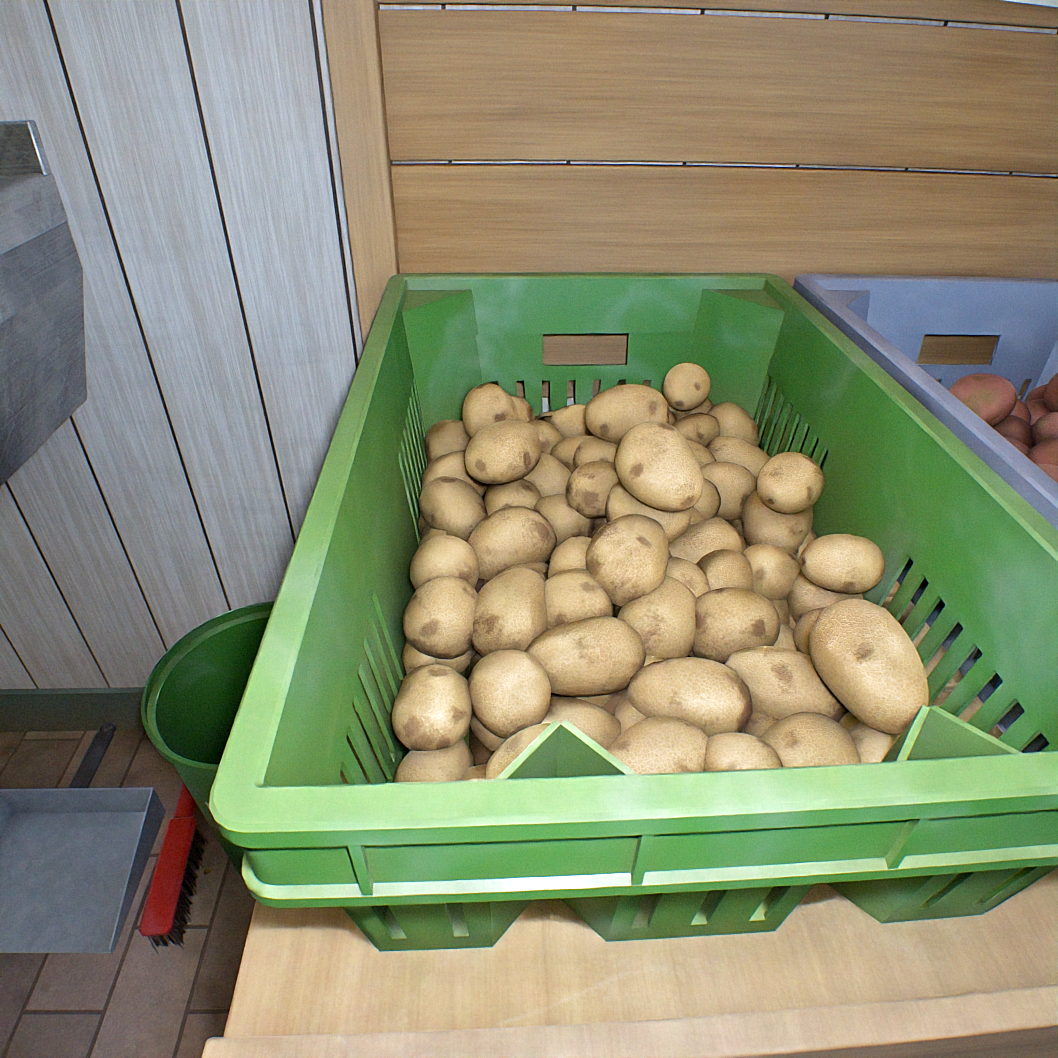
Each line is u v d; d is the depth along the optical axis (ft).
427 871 0.830
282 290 2.518
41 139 2.182
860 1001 1.119
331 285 2.517
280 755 0.849
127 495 2.999
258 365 2.683
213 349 2.635
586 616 1.513
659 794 0.777
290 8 2.021
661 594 1.519
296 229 2.397
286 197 2.334
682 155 2.249
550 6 2.053
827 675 1.256
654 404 1.797
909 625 1.492
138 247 2.400
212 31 2.042
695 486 1.576
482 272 2.443
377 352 1.772
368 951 1.181
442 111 2.142
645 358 2.448
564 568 1.613
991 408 1.954
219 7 2.008
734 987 1.139
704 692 1.303
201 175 2.277
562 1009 1.113
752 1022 1.035
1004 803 0.787
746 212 2.362
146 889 3.172
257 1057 0.990
